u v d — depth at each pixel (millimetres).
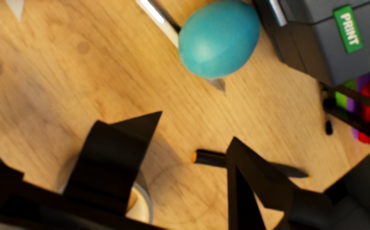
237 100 335
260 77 333
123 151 109
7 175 89
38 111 291
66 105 296
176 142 334
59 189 271
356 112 318
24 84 280
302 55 265
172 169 343
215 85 314
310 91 352
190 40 255
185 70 312
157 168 339
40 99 288
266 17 288
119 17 282
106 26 282
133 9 283
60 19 270
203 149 344
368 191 1253
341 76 240
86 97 298
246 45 258
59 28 273
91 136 108
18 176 90
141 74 304
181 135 333
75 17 273
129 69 300
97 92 299
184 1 291
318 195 126
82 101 299
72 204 90
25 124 292
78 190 95
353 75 238
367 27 219
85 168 104
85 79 293
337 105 345
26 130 294
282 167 367
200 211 369
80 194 94
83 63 288
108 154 108
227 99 332
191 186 355
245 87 332
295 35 256
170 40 300
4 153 295
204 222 376
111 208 95
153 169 338
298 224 119
